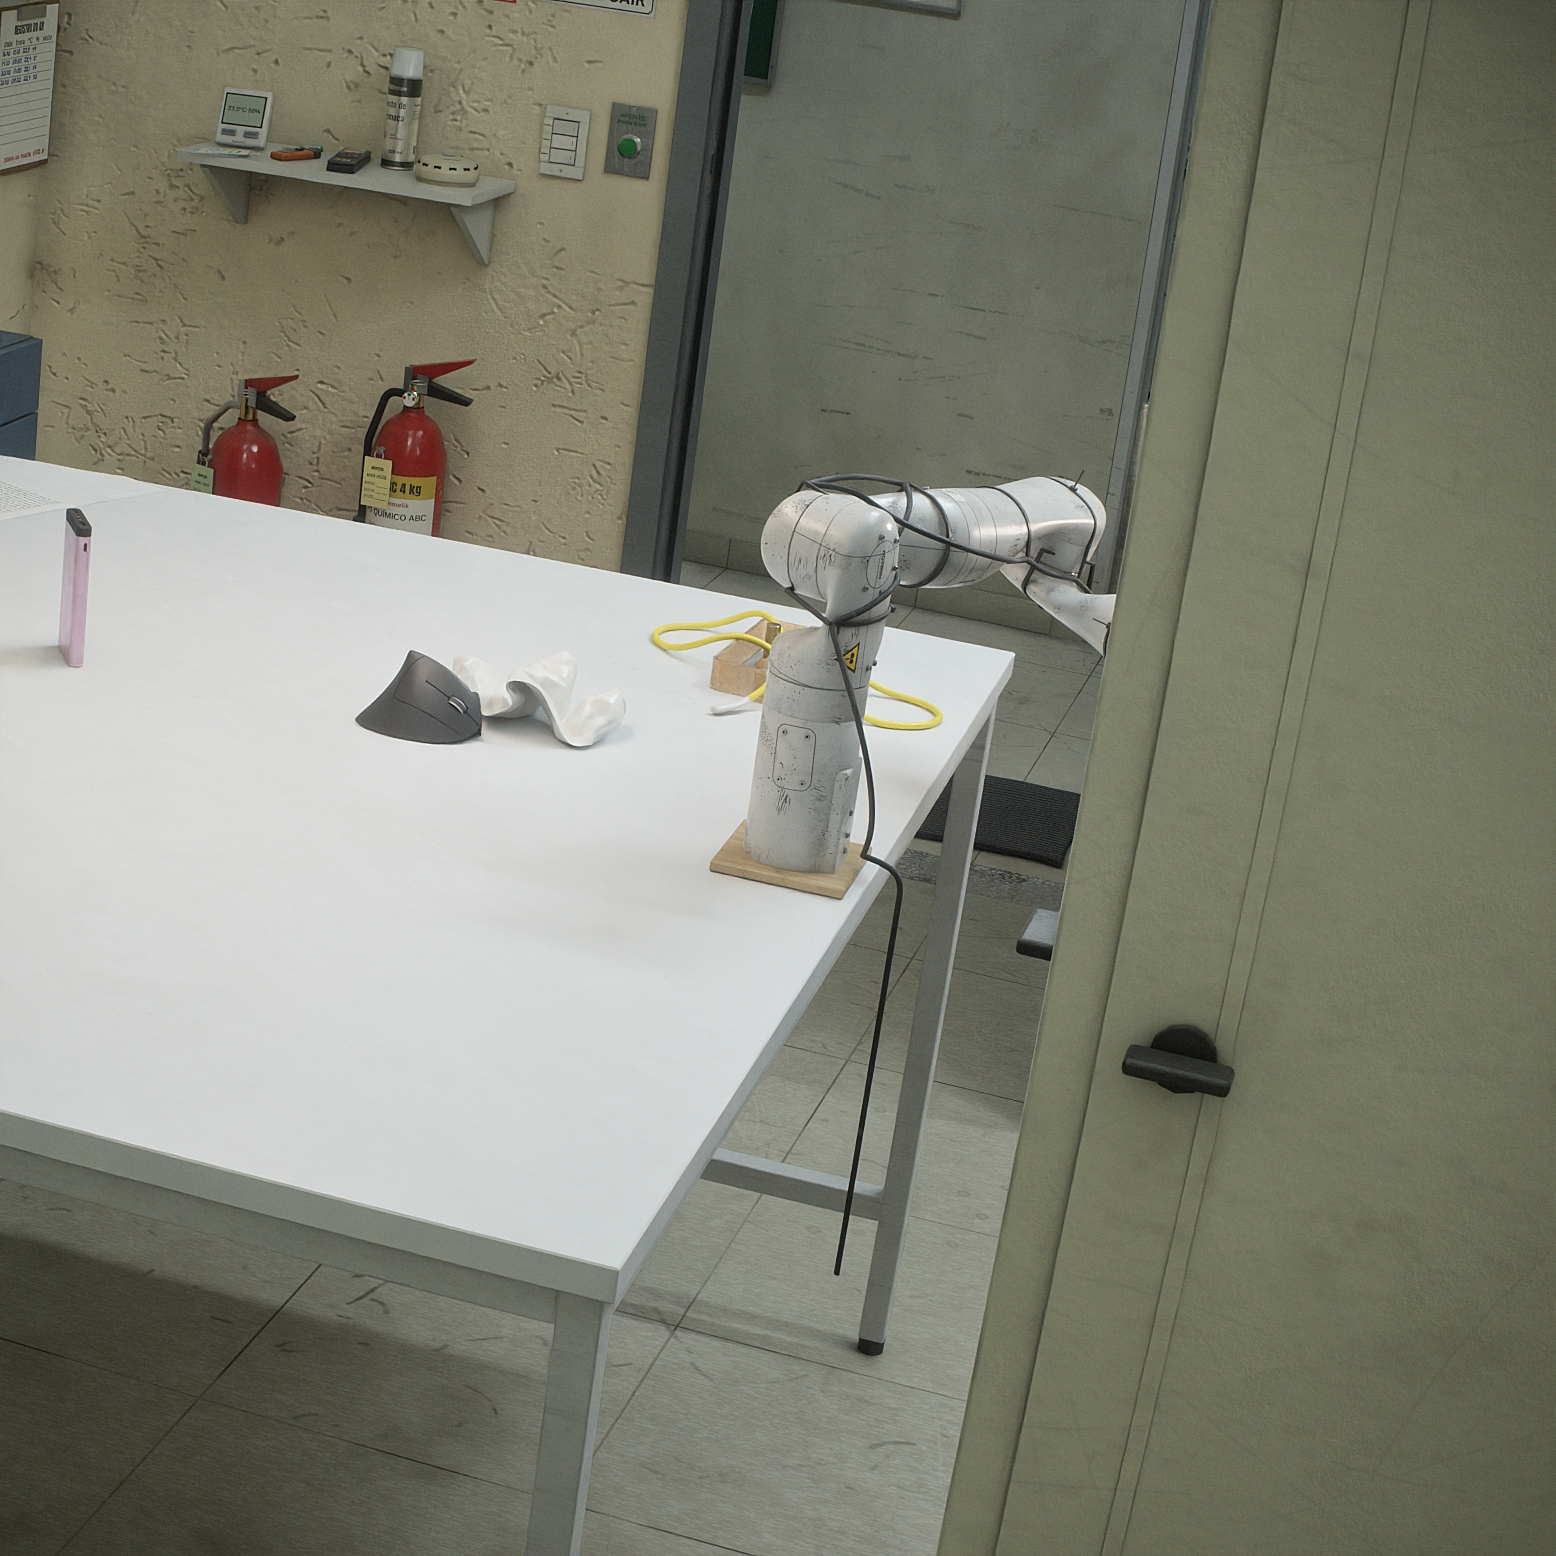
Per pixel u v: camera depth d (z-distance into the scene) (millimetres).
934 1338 3889
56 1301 3725
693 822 2885
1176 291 818
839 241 6773
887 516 2673
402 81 5108
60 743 2890
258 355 5458
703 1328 3850
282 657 3201
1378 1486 910
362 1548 3317
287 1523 3345
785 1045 4675
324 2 5202
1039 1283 927
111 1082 2244
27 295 5541
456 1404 3617
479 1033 2397
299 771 2892
